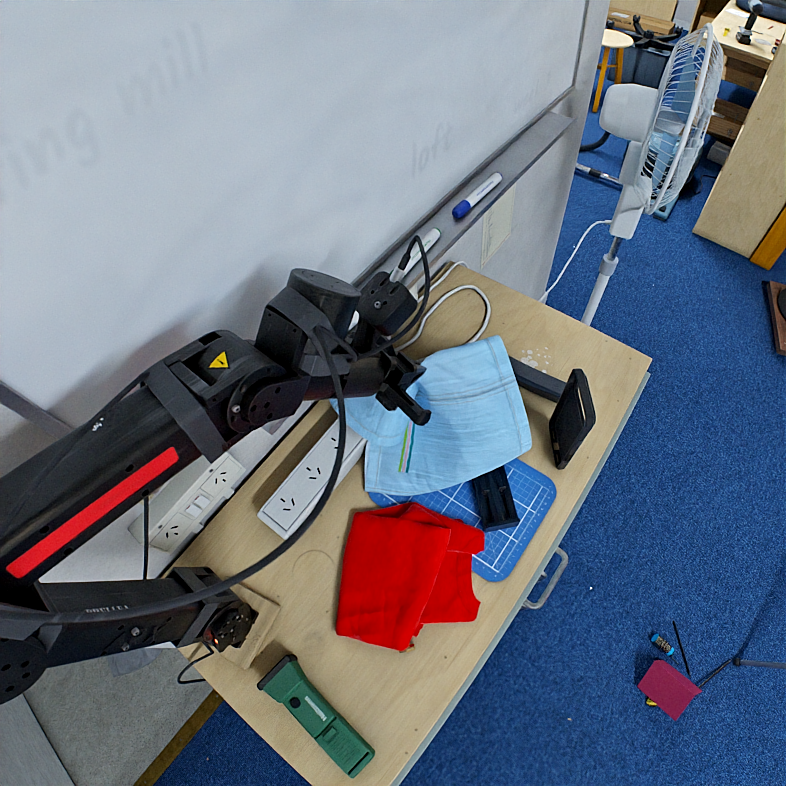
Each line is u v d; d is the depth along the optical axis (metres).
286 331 0.347
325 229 0.541
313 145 0.452
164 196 0.349
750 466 1.443
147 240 0.358
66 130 0.259
